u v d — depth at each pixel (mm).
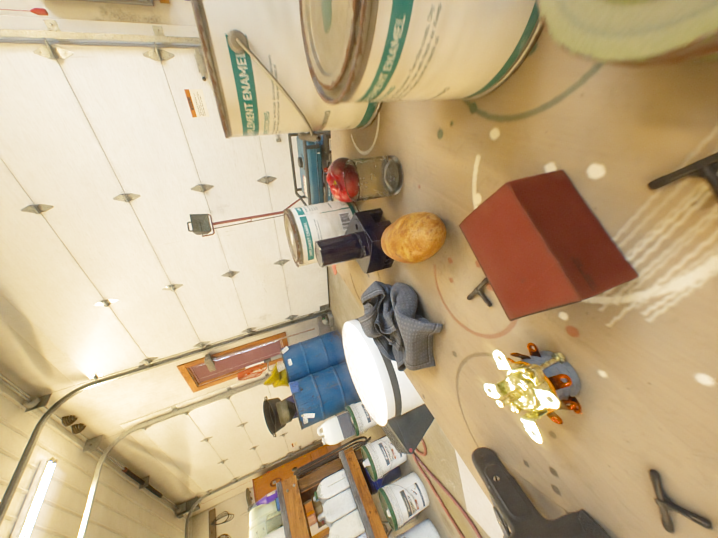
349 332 913
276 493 2629
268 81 276
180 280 3026
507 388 207
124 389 3595
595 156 158
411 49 147
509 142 204
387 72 155
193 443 4737
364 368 839
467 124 234
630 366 167
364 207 467
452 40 152
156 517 5015
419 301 374
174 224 2686
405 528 3327
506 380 207
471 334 293
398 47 144
